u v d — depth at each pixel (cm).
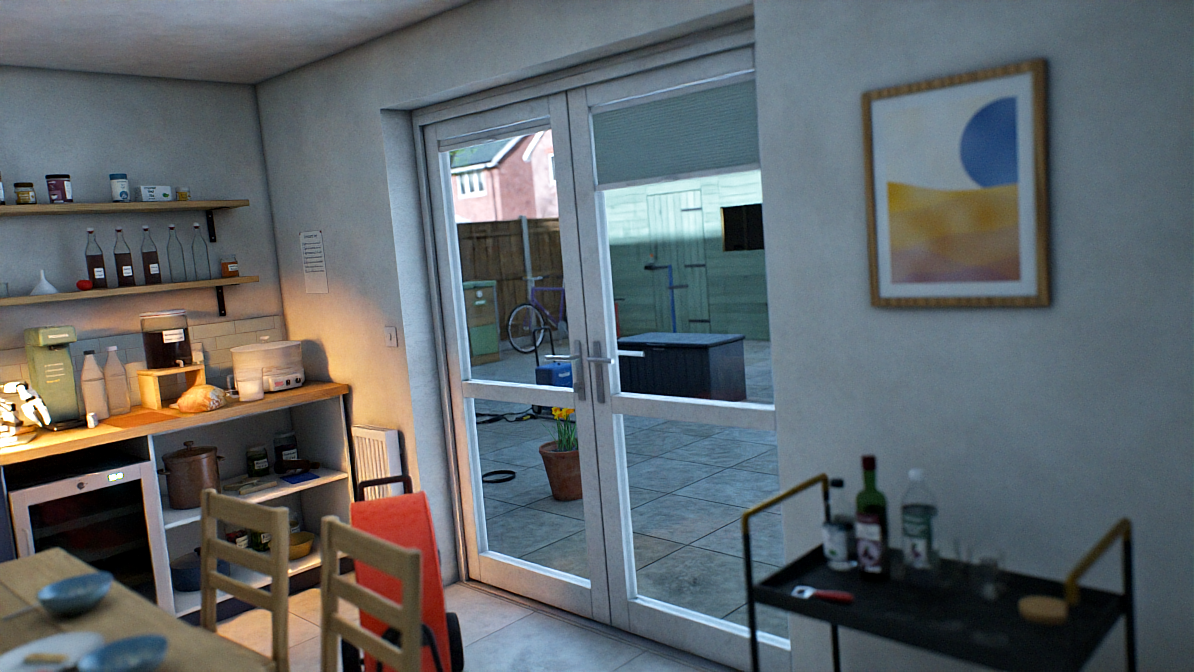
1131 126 184.6
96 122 390.2
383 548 204.3
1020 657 168.1
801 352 245.3
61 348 352.1
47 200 377.2
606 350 322.6
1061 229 196.0
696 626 310.3
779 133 240.9
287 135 425.3
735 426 286.8
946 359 217.5
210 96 425.2
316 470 430.1
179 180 415.3
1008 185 200.9
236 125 434.3
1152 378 188.1
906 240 218.8
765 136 244.0
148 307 406.3
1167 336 185.2
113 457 365.1
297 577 406.8
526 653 327.1
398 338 383.4
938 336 218.1
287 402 391.5
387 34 358.6
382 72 364.7
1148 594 194.4
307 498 451.6
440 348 389.4
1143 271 186.5
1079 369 197.4
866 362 232.2
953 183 209.2
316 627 366.2
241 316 437.2
